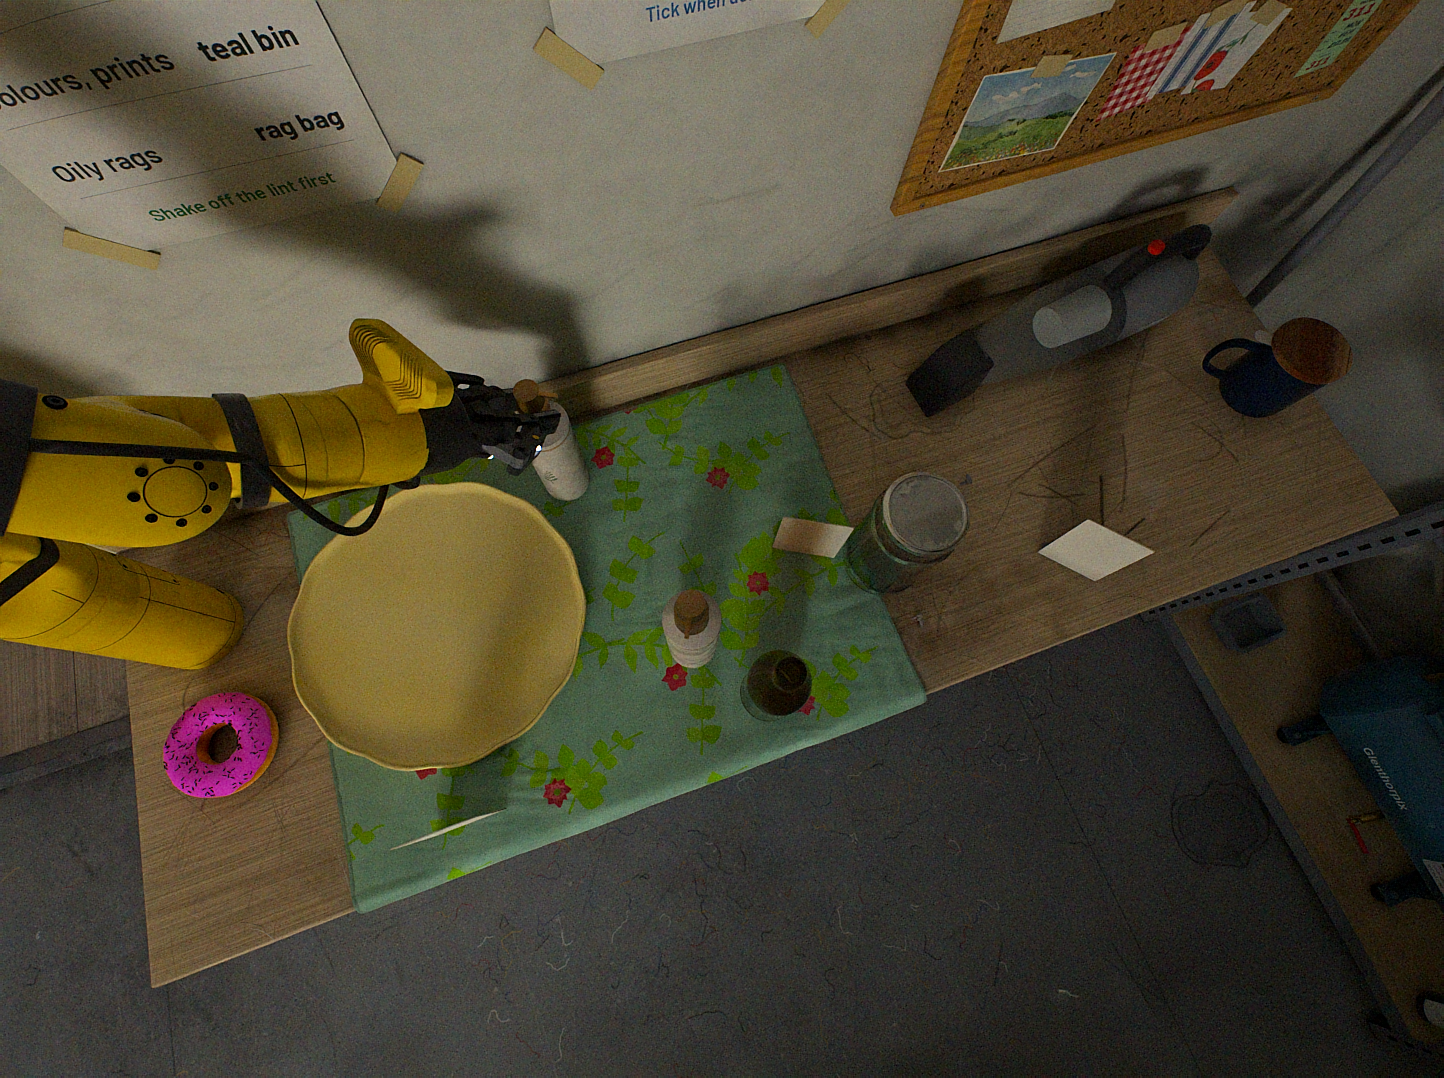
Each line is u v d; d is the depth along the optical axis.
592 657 0.728
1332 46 0.677
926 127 0.584
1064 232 0.848
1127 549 0.696
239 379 0.594
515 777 0.686
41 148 0.380
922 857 1.470
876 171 0.631
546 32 0.415
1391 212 1.158
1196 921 1.450
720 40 0.461
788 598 0.756
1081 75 0.596
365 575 0.737
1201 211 0.885
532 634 0.724
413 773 0.684
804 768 1.520
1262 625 1.555
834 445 0.820
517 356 0.700
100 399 0.352
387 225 0.503
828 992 1.382
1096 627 0.760
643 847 1.455
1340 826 1.428
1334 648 1.550
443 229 0.524
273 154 0.426
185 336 0.533
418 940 1.384
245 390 0.609
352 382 0.649
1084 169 0.741
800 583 0.762
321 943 1.376
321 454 0.410
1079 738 1.562
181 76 0.372
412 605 0.729
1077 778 1.534
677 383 0.830
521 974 1.372
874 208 0.679
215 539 0.755
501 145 0.476
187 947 0.630
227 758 0.683
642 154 0.524
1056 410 0.847
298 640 0.711
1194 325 0.896
